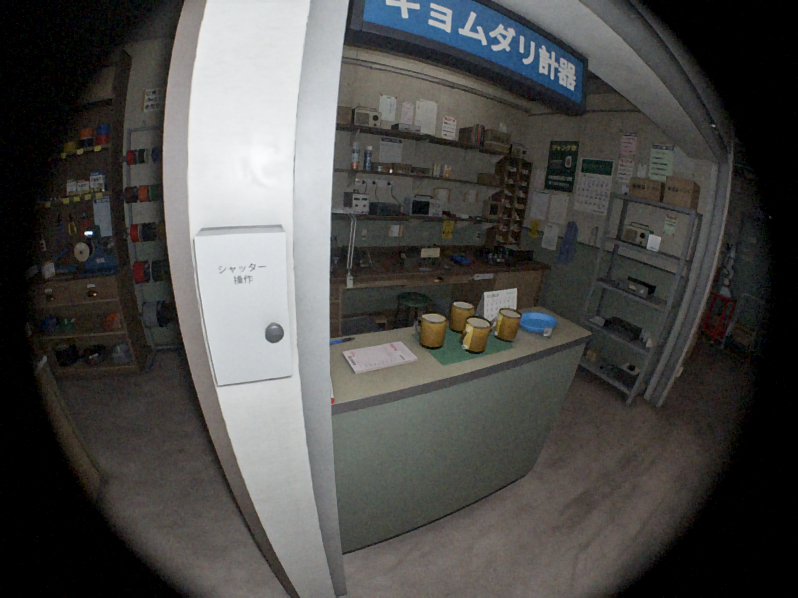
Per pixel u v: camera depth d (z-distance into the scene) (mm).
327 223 387
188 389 1841
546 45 735
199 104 251
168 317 1943
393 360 856
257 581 823
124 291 1735
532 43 714
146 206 1804
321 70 313
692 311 1730
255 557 926
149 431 1410
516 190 3054
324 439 510
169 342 2197
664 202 1700
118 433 1307
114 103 1274
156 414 1551
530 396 1089
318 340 439
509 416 1072
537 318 1229
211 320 286
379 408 760
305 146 341
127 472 1097
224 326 295
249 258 285
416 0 550
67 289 1410
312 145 344
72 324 1562
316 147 347
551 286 3024
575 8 549
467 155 2773
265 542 521
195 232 296
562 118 2616
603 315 2500
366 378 779
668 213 1867
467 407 926
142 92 1488
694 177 1614
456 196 2938
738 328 2834
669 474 1322
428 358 895
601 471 1451
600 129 2278
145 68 1422
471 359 906
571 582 849
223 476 1283
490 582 912
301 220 371
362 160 2426
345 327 2758
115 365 1750
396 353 893
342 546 955
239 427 399
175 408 1645
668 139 1737
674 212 1820
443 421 898
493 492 1358
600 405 2045
